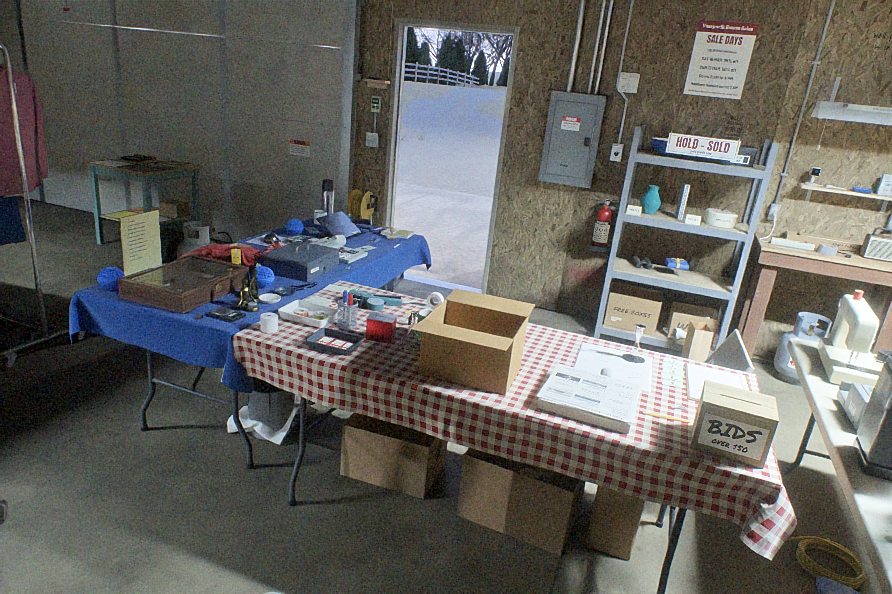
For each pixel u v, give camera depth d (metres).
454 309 2.231
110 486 2.502
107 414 2.981
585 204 4.618
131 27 5.527
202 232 4.617
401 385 2.038
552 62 4.411
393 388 2.050
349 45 4.769
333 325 2.410
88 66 5.829
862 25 3.719
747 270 4.349
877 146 3.868
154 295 2.387
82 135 6.107
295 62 5.050
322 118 5.109
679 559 2.430
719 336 4.549
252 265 2.884
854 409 2.044
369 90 4.970
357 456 2.659
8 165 3.191
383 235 3.790
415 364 2.159
